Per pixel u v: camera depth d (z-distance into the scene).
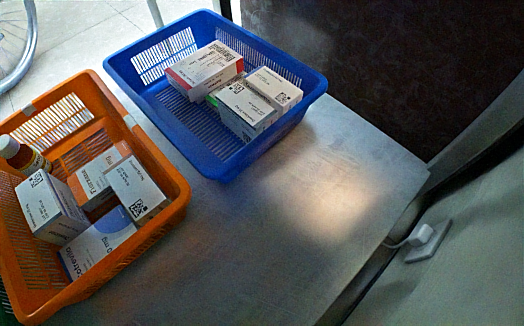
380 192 0.358
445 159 0.336
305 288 0.296
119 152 0.369
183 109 0.444
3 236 0.254
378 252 0.555
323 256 0.315
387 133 0.526
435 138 0.439
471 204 0.370
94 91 0.403
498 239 0.237
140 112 0.446
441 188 0.597
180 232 0.335
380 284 0.468
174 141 0.303
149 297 0.293
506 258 0.201
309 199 0.355
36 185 0.298
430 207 0.565
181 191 0.270
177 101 0.452
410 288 0.345
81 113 0.450
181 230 0.336
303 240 0.326
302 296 0.292
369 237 0.325
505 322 0.143
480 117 0.274
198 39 0.490
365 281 0.525
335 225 0.335
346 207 0.348
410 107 0.442
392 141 0.403
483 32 0.278
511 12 0.235
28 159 0.335
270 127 0.311
